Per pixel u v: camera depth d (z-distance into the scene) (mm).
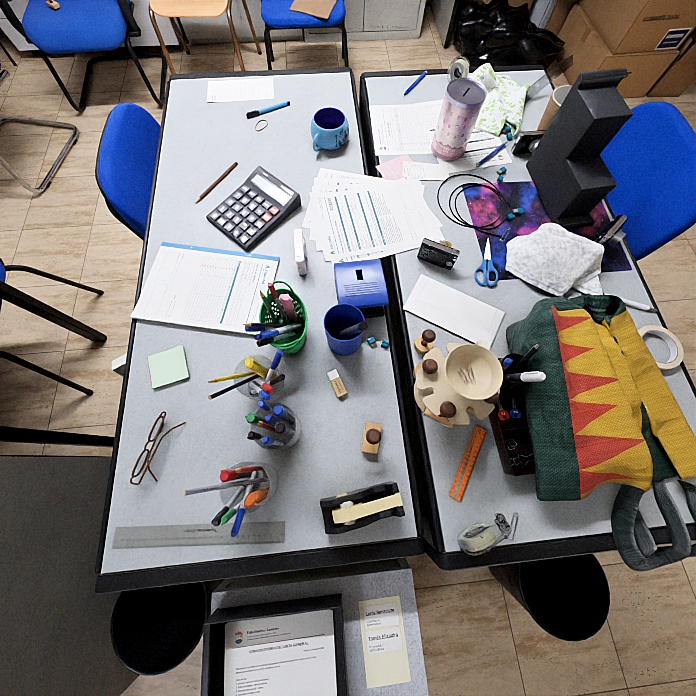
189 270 764
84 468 865
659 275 1666
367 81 1021
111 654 946
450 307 746
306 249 800
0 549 651
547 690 1090
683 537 595
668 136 848
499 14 1960
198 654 1105
